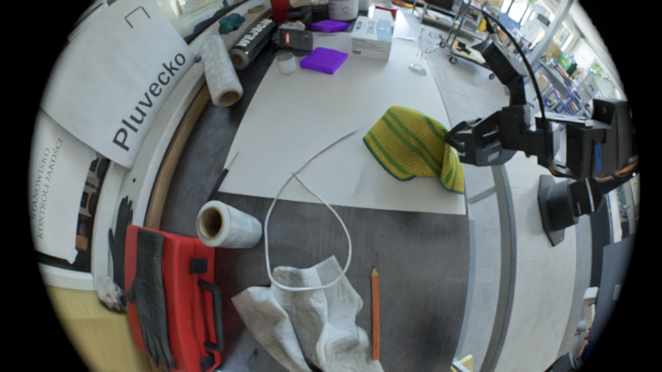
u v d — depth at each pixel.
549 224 0.220
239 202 0.302
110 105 0.164
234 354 0.202
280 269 0.252
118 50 0.119
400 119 0.304
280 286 0.230
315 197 0.300
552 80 0.940
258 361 0.201
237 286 0.251
